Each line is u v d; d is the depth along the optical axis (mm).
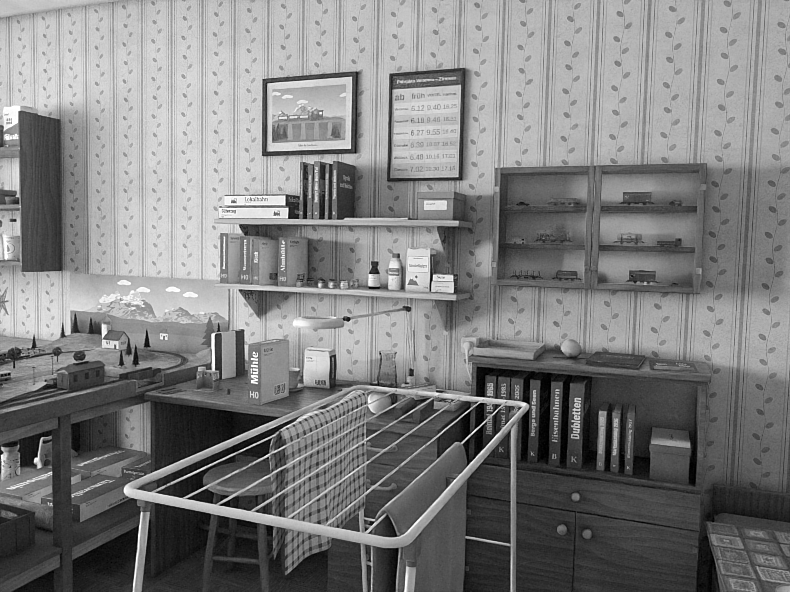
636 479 2298
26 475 2952
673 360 2473
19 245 3516
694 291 2315
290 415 1740
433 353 2841
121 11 3333
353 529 2384
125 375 2687
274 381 2571
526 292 2683
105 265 3464
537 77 2619
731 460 2447
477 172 2727
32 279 3657
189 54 3201
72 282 3546
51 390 2439
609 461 2484
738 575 1915
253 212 2901
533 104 2630
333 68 2933
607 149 2540
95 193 3461
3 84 3651
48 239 3486
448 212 2594
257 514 1100
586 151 2568
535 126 2633
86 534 2540
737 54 2364
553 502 2387
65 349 3343
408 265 2750
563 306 2633
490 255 2727
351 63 2900
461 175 2742
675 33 2432
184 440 2857
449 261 2789
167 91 3260
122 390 2578
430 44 2768
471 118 2723
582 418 2372
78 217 3512
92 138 3447
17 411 2160
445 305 2790
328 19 2928
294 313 3075
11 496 2733
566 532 2350
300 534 1666
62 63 3491
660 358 2515
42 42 3533
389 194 2872
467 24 2707
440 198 2602
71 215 3529
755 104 2353
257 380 2502
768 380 2388
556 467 2402
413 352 2874
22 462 3373
